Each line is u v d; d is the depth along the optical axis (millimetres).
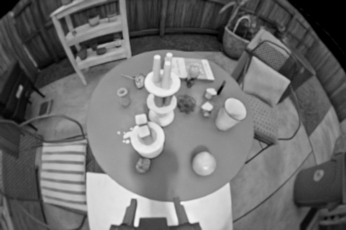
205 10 1576
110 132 376
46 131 961
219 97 486
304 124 1479
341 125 1992
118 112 409
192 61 537
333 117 2033
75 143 528
